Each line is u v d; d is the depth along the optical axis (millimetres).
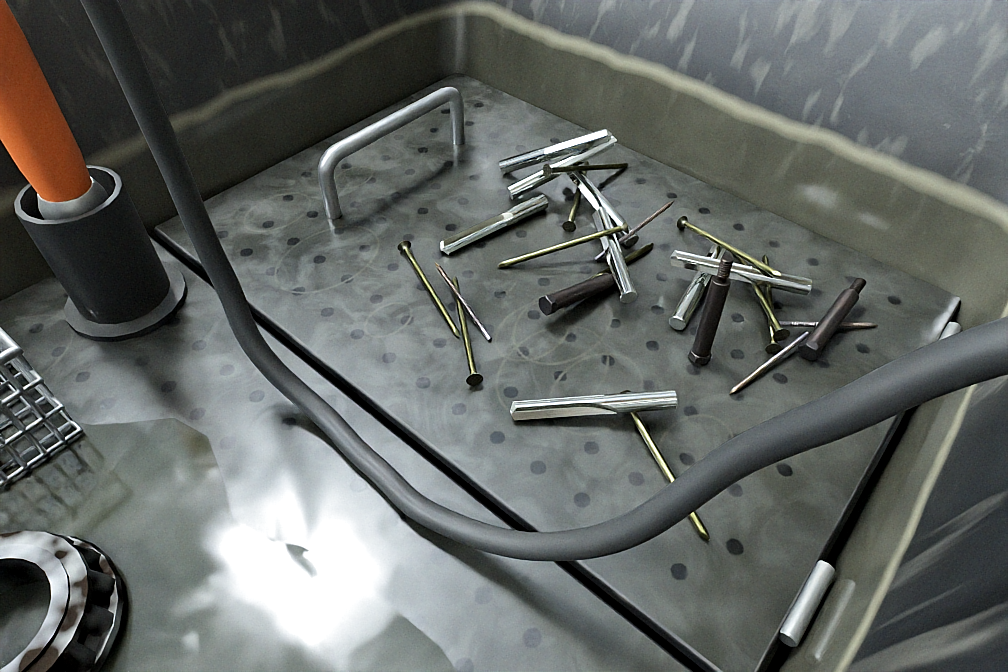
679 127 484
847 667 215
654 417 339
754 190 464
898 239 421
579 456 323
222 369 352
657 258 421
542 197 443
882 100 406
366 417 334
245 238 423
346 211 444
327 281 399
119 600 264
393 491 295
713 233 439
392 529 295
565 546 242
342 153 414
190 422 329
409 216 443
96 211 319
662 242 432
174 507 298
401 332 373
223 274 302
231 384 345
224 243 420
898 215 417
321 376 351
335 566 282
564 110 534
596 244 428
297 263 409
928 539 226
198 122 438
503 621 269
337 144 414
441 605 273
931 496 252
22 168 303
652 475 317
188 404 336
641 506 218
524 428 333
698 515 303
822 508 307
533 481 313
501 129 517
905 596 211
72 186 316
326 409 320
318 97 496
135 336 364
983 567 177
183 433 324
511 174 478
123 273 346
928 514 242
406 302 389
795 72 430
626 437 331
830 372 362
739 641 267
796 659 267
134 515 295
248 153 468
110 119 401
